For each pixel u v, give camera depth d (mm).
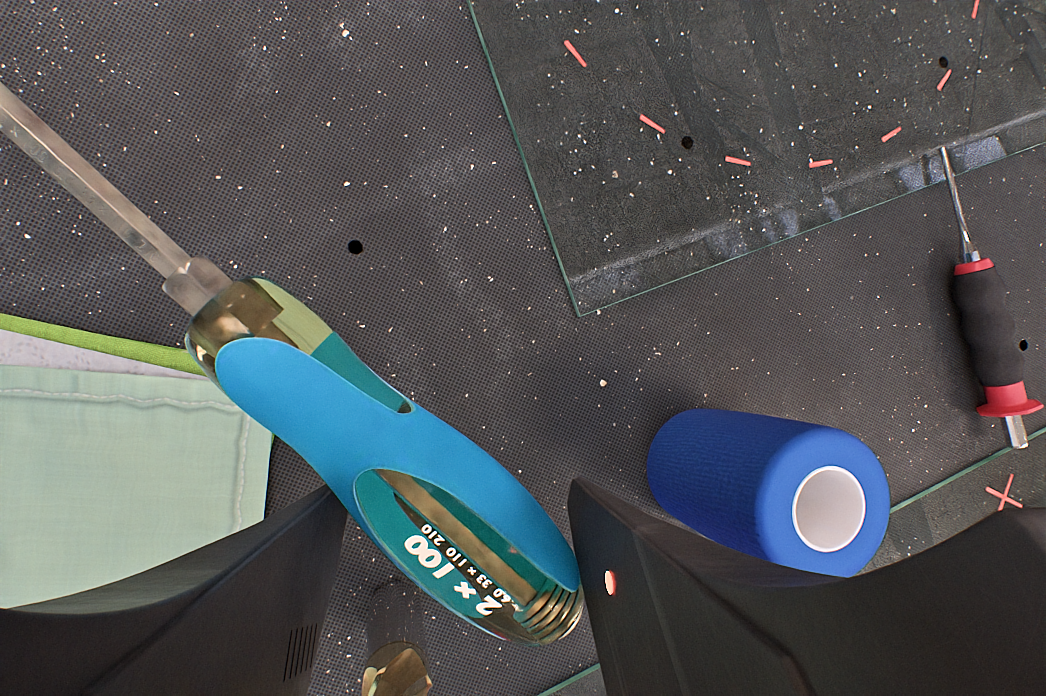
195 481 197
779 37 256
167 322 198
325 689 212
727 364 251
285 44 207
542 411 231
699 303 248
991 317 264
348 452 111
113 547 191
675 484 216
